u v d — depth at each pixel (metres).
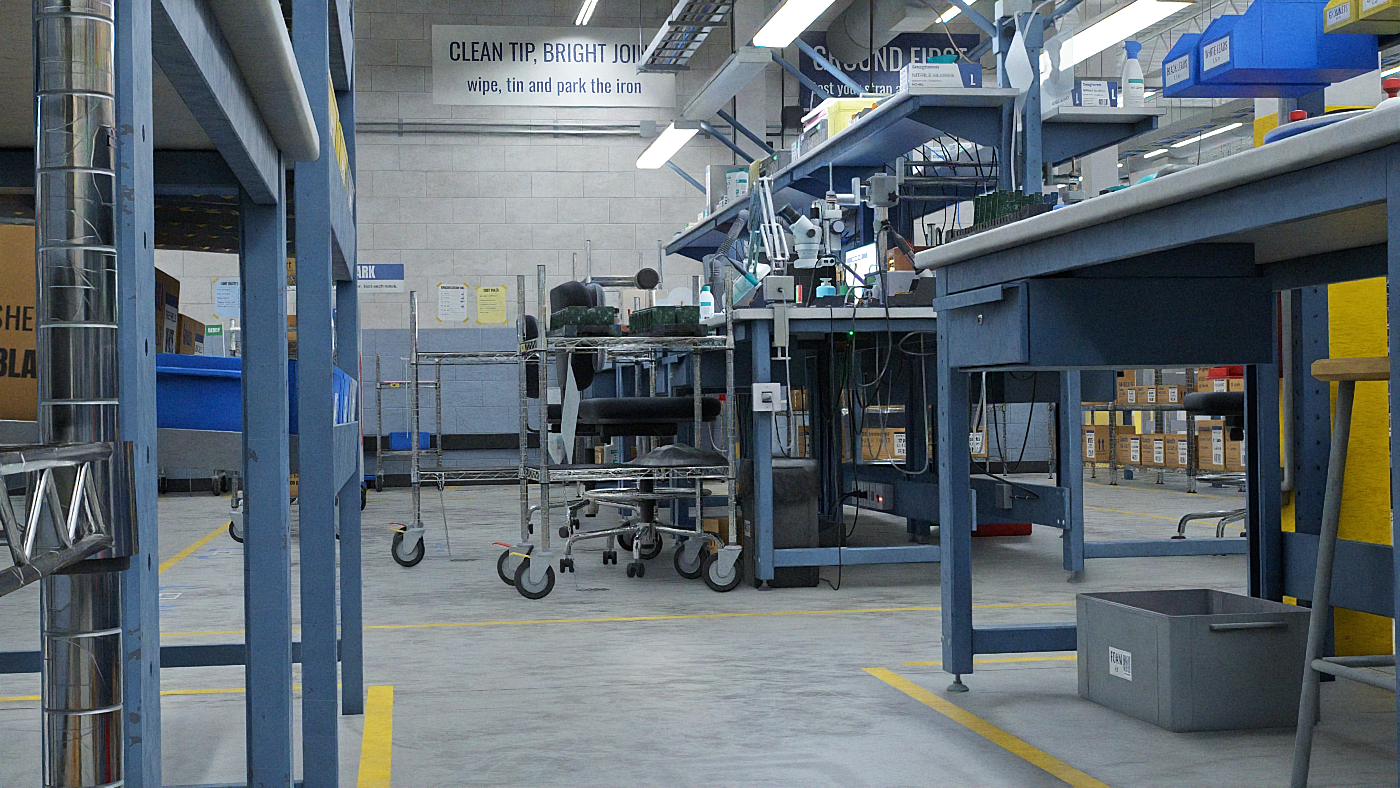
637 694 3.664
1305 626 3.188
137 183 0.848
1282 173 2.240
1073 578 5.811
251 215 1.889
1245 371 3.774
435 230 14.212
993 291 3.181
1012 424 14.927
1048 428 13.768
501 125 14.271
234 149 1.498
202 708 3.575
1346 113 2.189
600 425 6.441
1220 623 3.158
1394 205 1.983
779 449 14.622
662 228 14.491
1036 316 3.144
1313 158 2.104
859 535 8.068
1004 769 2.855
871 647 4.321
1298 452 3.708
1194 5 18.616
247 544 1.888
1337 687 3.613
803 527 5.788
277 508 1.891
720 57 14.576
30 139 1.809
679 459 5.637
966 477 3.613
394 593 5.799
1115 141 6.145
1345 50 3.281
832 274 7.844
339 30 2.931
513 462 14.290
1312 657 2.513
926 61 14.828
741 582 5.982
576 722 3.347
